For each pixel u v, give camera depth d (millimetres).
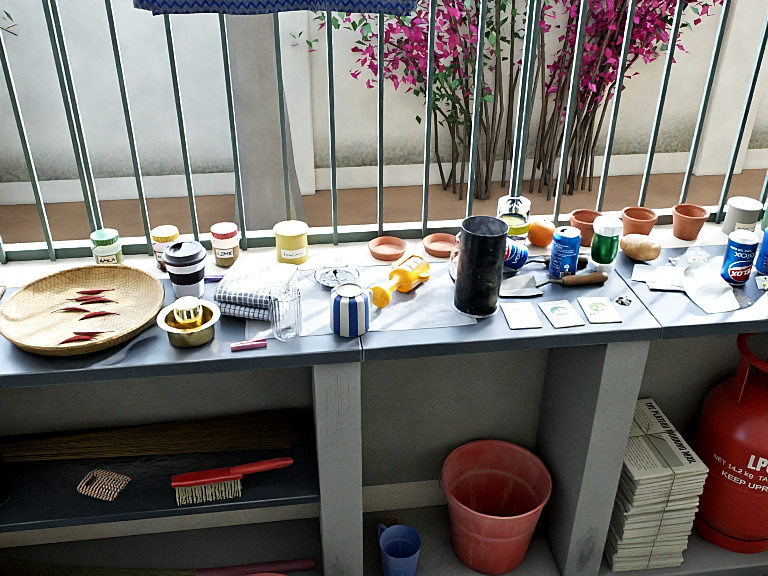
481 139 4882
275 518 2228
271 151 3969
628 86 4830
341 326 1555
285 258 1825
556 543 2080
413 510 2267
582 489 1871
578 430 1859
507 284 1739
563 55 4427
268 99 3856
